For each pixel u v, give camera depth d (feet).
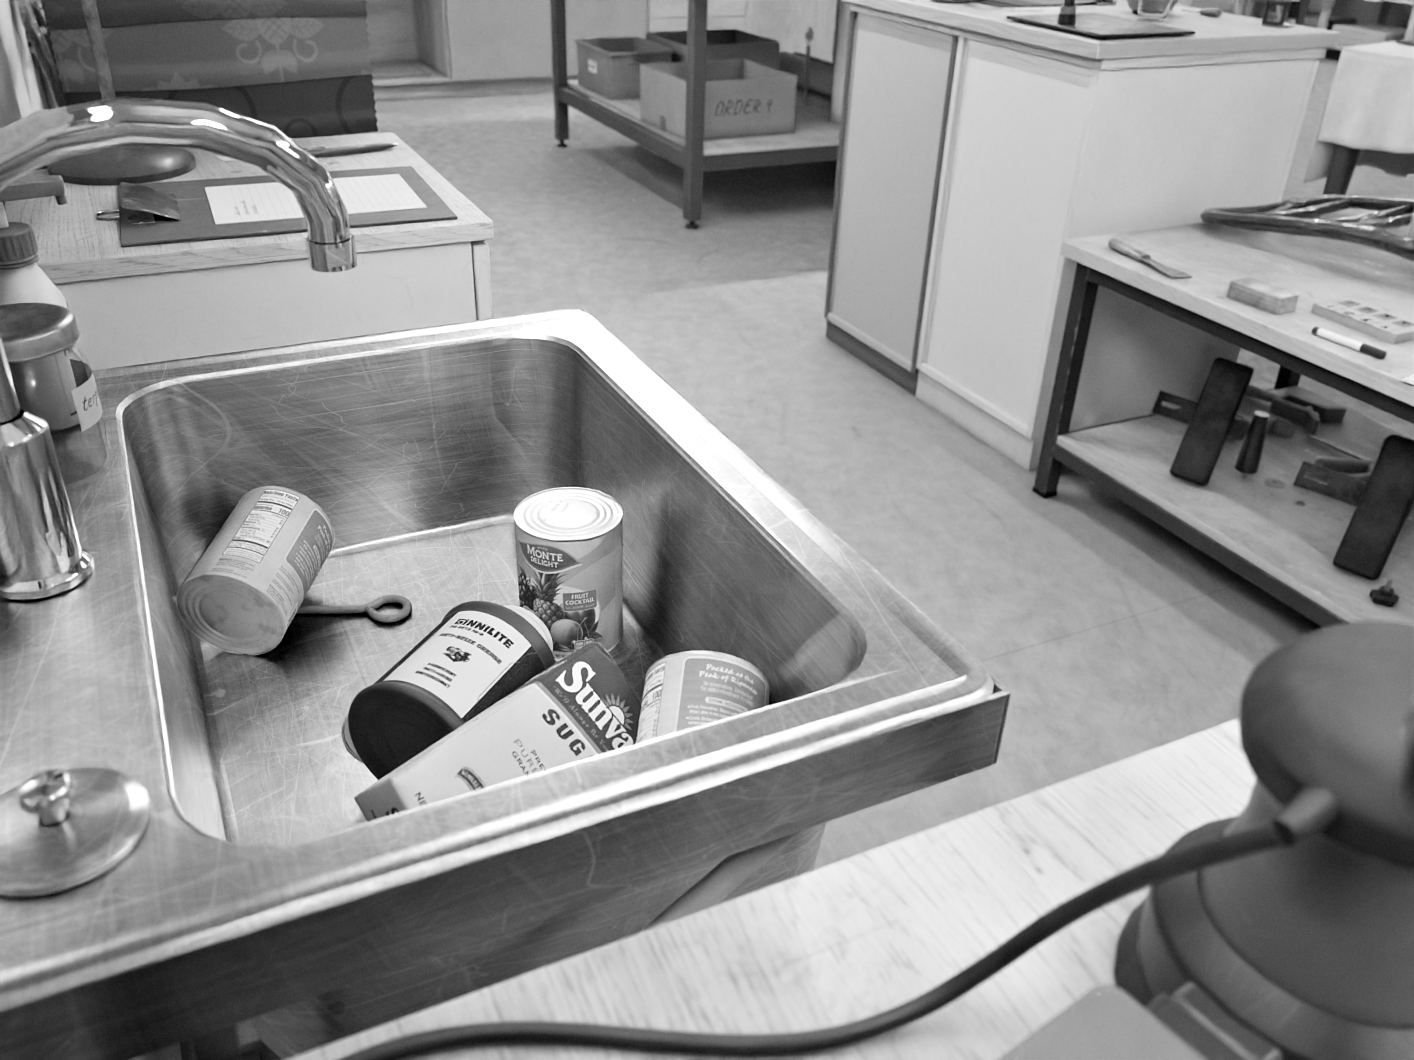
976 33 8.245
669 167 16.395
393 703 2.250
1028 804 1.655
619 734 2.305
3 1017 1.332
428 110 19.193
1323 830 1.078
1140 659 6.716
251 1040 3.129
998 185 8.405
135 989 1.395
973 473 8.651
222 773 2.421
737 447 2.593
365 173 4.503
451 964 1.817
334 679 2.705
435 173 4.584
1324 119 12.065
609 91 15.774
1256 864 1.224
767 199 15.095
